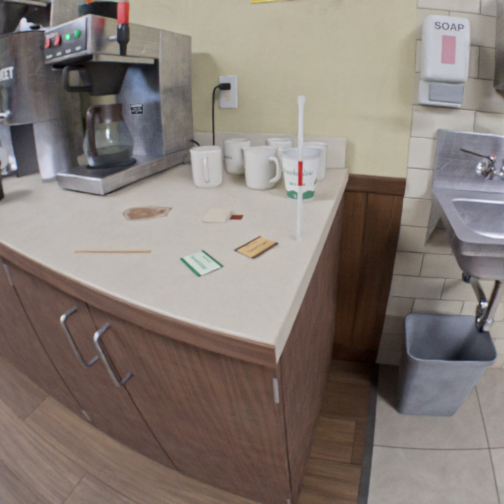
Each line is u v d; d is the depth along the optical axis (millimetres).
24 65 605
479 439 774
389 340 1144
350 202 1009
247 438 410
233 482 519
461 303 1032
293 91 950
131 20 993
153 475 626
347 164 980
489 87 815
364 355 1187
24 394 742
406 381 870
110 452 659
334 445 817
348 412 955
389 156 944
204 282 364
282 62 931
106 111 675
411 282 1048
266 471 450
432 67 749
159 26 978
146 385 430
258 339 278
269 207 626
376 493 637
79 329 434
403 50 845
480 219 828
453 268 1000
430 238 987
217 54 965
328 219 588
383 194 978
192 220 545
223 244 465
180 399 414
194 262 401
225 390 371
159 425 485
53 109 711
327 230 587
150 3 958
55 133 732
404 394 890
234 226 531
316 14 866
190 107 963
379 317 1117
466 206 827
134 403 481
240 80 975
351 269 1079
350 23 854
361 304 1115
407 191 961
